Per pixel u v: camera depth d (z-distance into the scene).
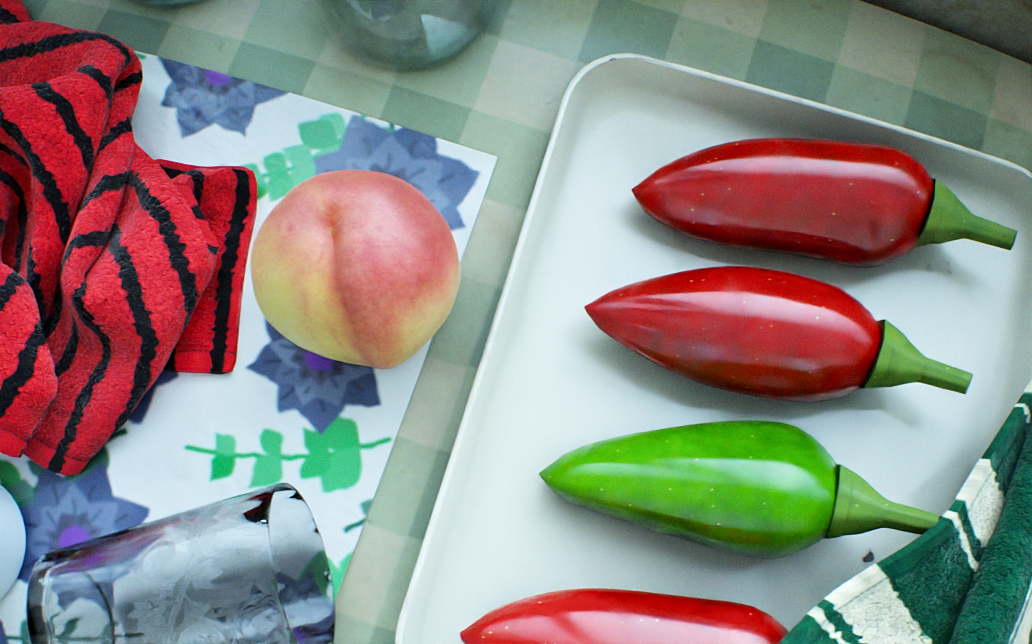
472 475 0.389
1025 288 0.403
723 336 0.364
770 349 0.363
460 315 0.409
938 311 0.406
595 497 0.366
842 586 0.341
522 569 0.385
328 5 0.437
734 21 0.435
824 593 0.384
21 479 0.393
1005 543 0.339
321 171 0.420
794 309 0.362
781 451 0.352
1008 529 0.341
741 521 0.346
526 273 0.401
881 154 0.379
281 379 0.402
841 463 0.394
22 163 0.384
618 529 0.389
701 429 0.371
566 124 0.406
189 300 0.380
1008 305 0.406
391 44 0.433
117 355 0.378
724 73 0.430
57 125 0.366
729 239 0.394
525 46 0.433
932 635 0.348
